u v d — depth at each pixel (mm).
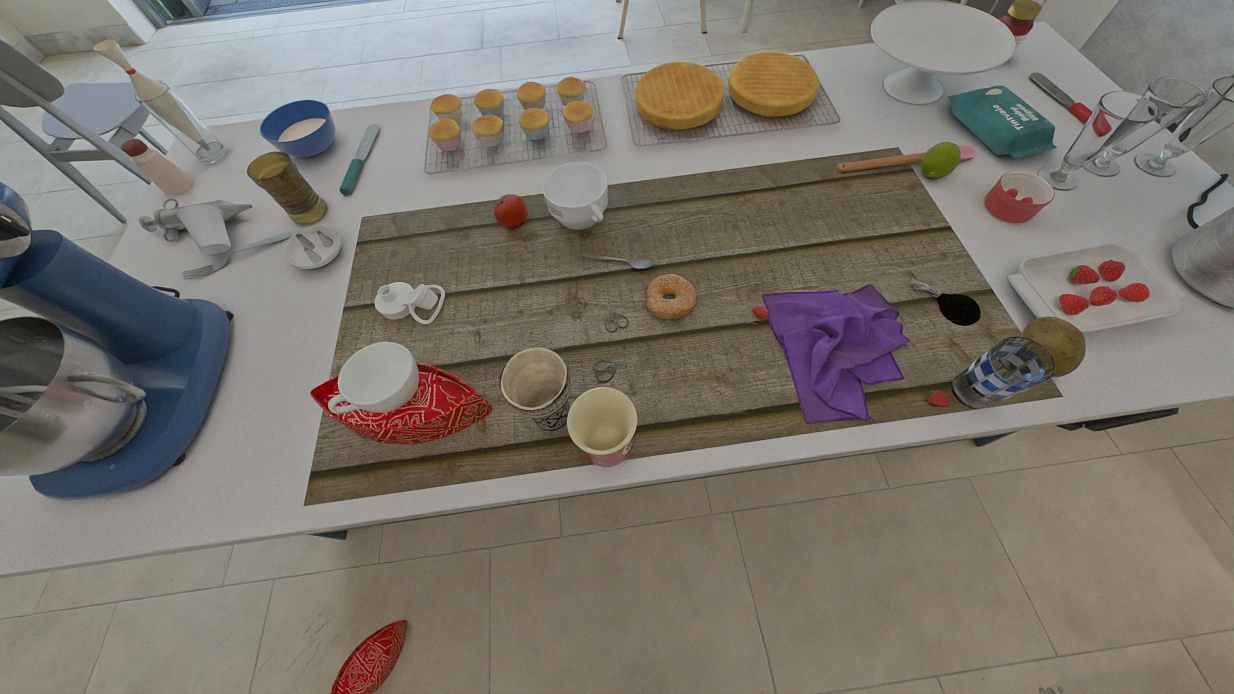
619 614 1343
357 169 973
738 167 938
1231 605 1283
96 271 648
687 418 679
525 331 768
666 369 720
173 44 3096
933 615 1305
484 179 957
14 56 1598
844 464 1524
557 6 3100
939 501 1453
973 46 923
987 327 730
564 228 878
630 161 963
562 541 1448
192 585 1437
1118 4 1921
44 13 2910
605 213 892
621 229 869
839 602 1332
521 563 1423
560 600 1368
